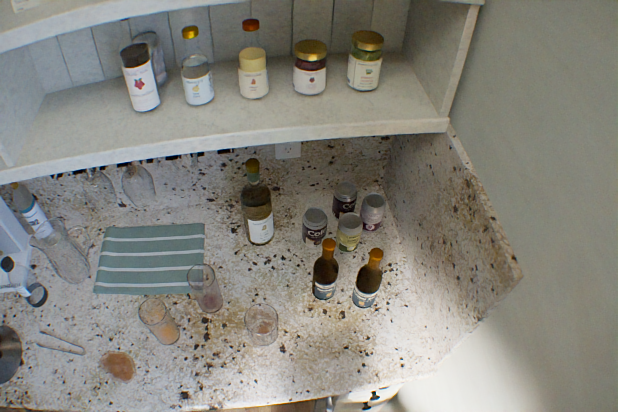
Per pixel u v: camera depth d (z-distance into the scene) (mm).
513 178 646
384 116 806
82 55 796
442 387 1025
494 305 722
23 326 990
